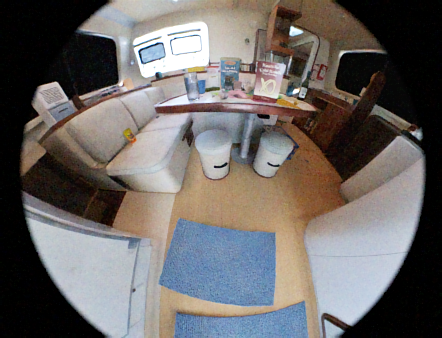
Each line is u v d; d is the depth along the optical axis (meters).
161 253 0.526
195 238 0.607
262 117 0.447
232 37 0.837
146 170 0.542
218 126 1.146
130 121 0.668
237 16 0.585
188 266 0.486
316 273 0.331
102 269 0.146
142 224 0.647
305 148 1.346
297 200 0.793
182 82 1.140
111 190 0.852
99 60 0.445
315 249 0.403
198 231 0.651
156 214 0.717
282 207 0.762
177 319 0.243
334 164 1.492
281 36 0.571
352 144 1.031
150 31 0.604
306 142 1.476
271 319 0.241
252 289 0.390
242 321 0.252
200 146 0.671
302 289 0.336
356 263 0.154
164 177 0.667
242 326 0.231
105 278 0.139
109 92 0.764
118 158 0.565
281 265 0.474
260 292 0.370
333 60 0.725
